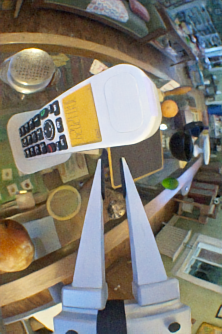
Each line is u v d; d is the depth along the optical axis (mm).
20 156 168
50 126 114
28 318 728
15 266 138
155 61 2045
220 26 2521
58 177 457
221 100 4774
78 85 85
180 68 3004
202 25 3191
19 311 760
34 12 551
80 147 104
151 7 920
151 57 1952
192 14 2504
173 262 1764
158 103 75
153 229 2386
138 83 64
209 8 1685
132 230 69
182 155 460
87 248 63
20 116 159
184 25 1311
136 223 72
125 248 1876
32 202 400
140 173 386
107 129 85
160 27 1066
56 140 118
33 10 517
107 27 1234
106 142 89
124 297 1119
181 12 2710
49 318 311
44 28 752
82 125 98
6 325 491
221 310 620
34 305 913
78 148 106
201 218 2326
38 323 692
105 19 924
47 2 465
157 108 71
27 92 182
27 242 170
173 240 2035
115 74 68
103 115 83
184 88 288
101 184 94
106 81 73
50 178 438
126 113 74
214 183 3314
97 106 83
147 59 1867
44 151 133
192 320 695
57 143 116
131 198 83
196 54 1816
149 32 1214
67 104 99
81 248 63
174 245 1930
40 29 731
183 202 2609
